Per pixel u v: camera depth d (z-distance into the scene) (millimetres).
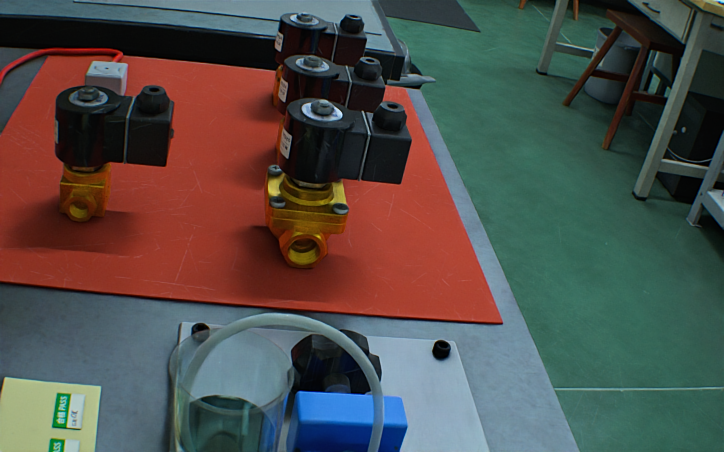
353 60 696
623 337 1906
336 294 496
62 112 464
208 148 621
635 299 2066
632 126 3209
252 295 478
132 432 369
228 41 869
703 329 2007
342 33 683
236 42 871
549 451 416
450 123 2797
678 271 2246
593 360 1804
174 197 551
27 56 702
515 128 2888
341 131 476
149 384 399
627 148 2980
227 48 873
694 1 2232
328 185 511
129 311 444
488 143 2719
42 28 822
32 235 479
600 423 1620
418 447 382
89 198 495
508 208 2349
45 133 591
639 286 2127
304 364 381
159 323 441
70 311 432
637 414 1665
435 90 3042
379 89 596
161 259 488
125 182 555
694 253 2366
